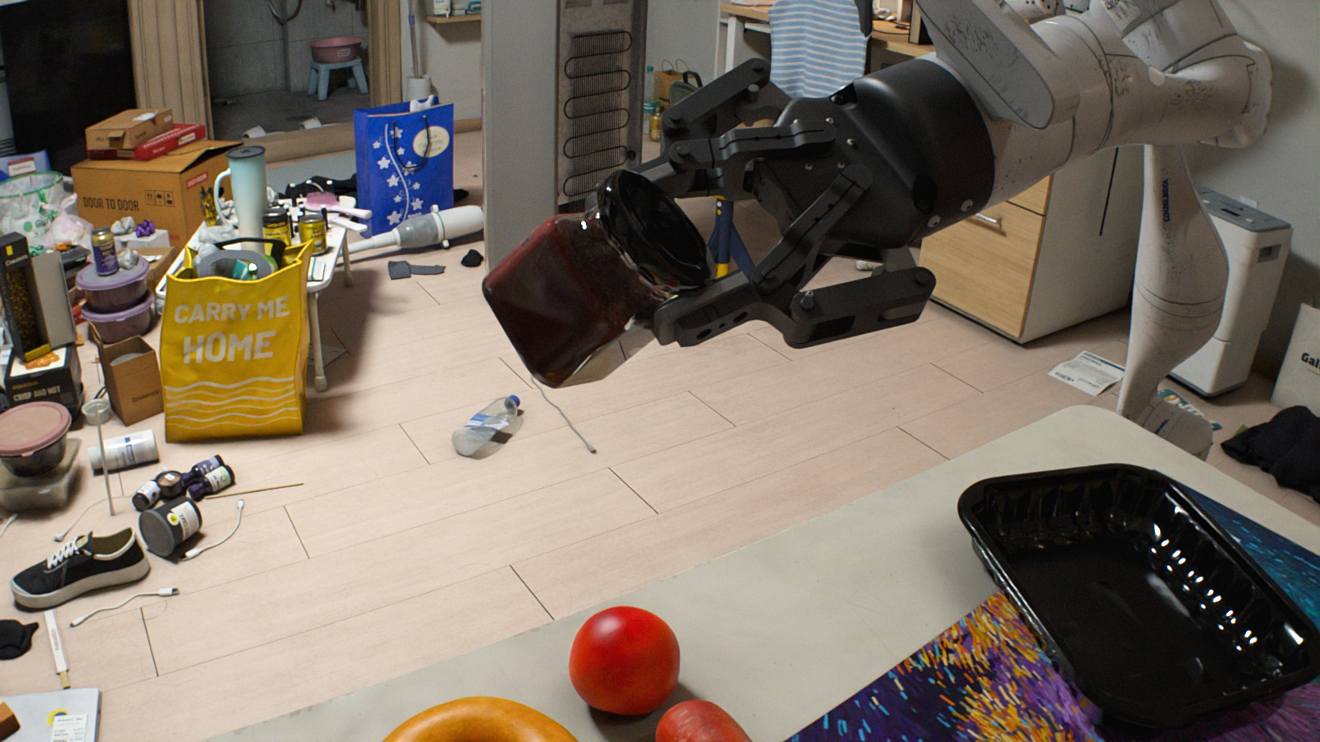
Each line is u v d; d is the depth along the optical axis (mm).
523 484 1895
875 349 2505
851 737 460
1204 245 778
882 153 395
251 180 2098
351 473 1890
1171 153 742
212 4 4824
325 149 3990
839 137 399
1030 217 2391
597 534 1765
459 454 1977
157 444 1929
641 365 2366
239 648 1424
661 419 2143
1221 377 2268
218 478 1788
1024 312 2487
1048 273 2478
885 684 493
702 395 2247
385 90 4040
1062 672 481
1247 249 2098
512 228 2492
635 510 1838
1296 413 2007
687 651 514
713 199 3565
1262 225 2101
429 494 1845
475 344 2426
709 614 542
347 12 5179
